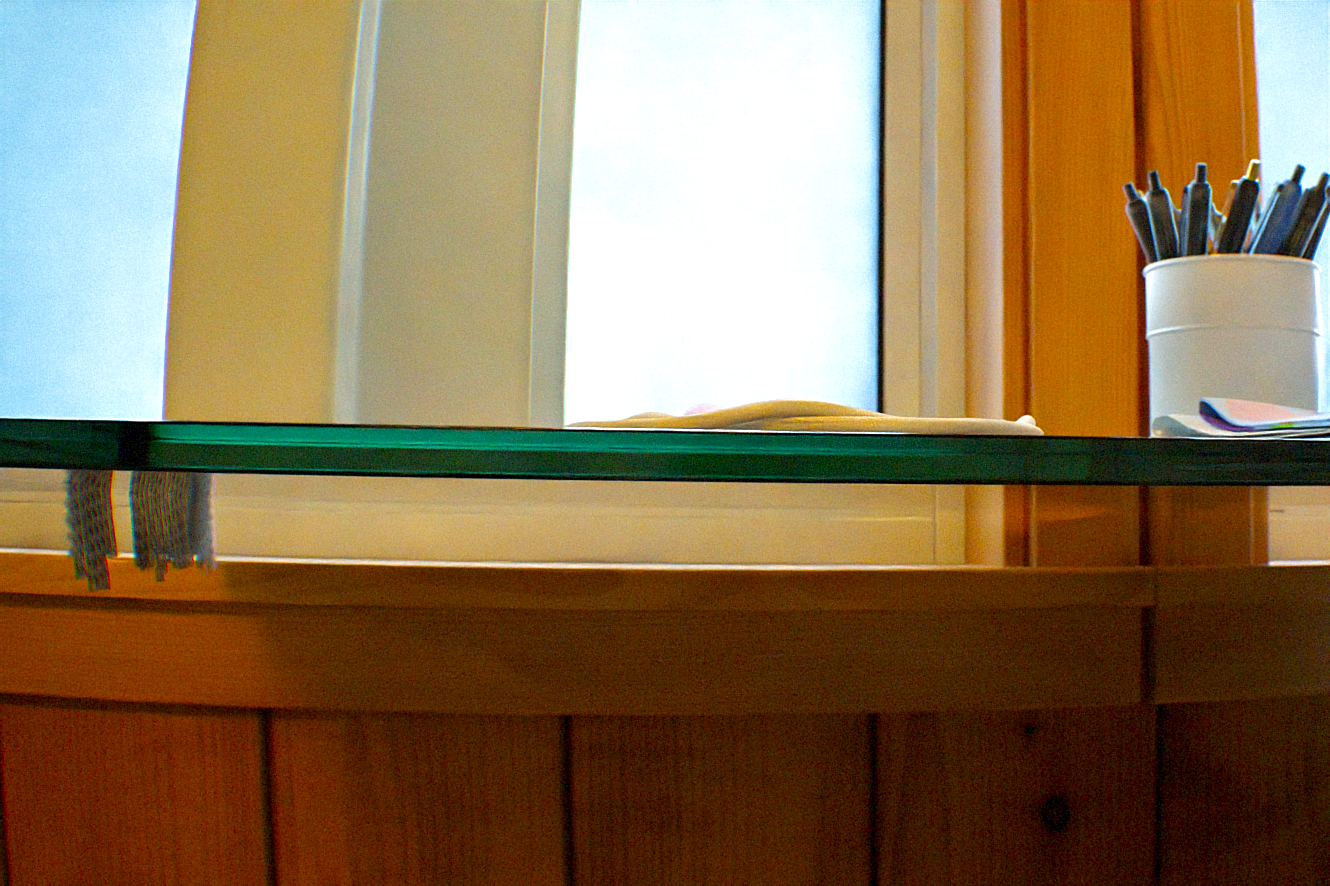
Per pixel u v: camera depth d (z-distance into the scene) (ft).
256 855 2.729
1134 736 3.147
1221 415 1.969
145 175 3.189
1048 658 3.074
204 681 2.693
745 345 3.487
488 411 1.428
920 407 3.551
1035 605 3.034
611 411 3.409
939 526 3.398
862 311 3.553
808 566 3.127
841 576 2.950
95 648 2.644
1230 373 2.202
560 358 1.849
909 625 3.014
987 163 3.266
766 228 3.515
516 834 2.854
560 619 2.862
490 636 2.830
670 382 3.443
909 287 3.567
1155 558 3.147
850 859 2.997
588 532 3.225
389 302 1.340
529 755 2.871
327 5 1.223
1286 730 3.226
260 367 1.195
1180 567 3.109
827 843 2.989
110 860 2.653
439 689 2.800
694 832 2.931
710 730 2.952
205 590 2.670
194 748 2.716
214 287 1.190
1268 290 2.206
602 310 3.418
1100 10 3.179
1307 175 3.837
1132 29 3.249
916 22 3.612
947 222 3.447
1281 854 3.207
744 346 3.486
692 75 3.498
